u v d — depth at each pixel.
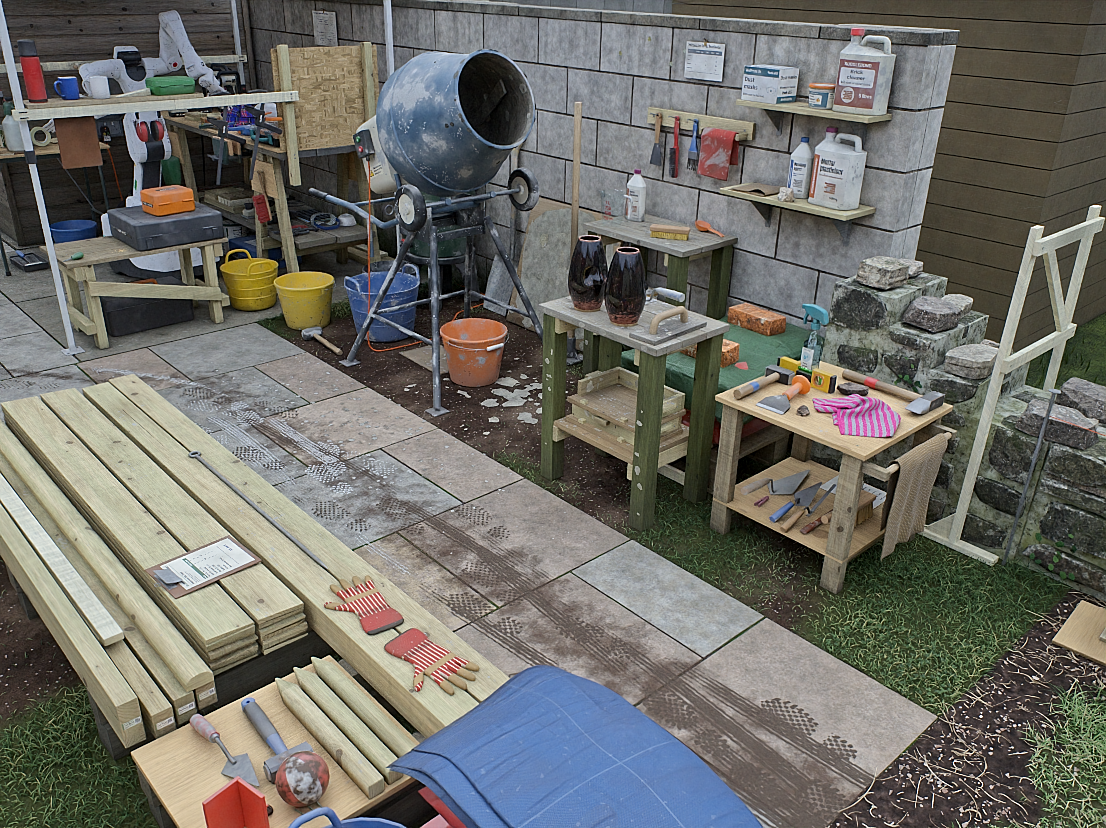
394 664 2.230
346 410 4.140
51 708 2.442
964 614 2.910
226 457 3.145
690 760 1.858
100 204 6.589
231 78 6.283
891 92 3.454
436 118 3.783
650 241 4.013
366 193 5.700
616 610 2.883
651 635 2.778
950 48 3.418
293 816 1.925
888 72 3.357
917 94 3.384
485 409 4.182
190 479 3.006
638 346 3.027
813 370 3.156
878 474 2.753
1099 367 4.815
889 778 2.304
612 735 1.881
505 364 4.670
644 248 4.489
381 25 5.699
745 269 4.175
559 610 2.877
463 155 3.865
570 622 2.823
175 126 6.149
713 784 1.811
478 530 3.279
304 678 2.243
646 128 4.376
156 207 4.748
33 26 5.960
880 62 3.321
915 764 2.345
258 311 5.290
